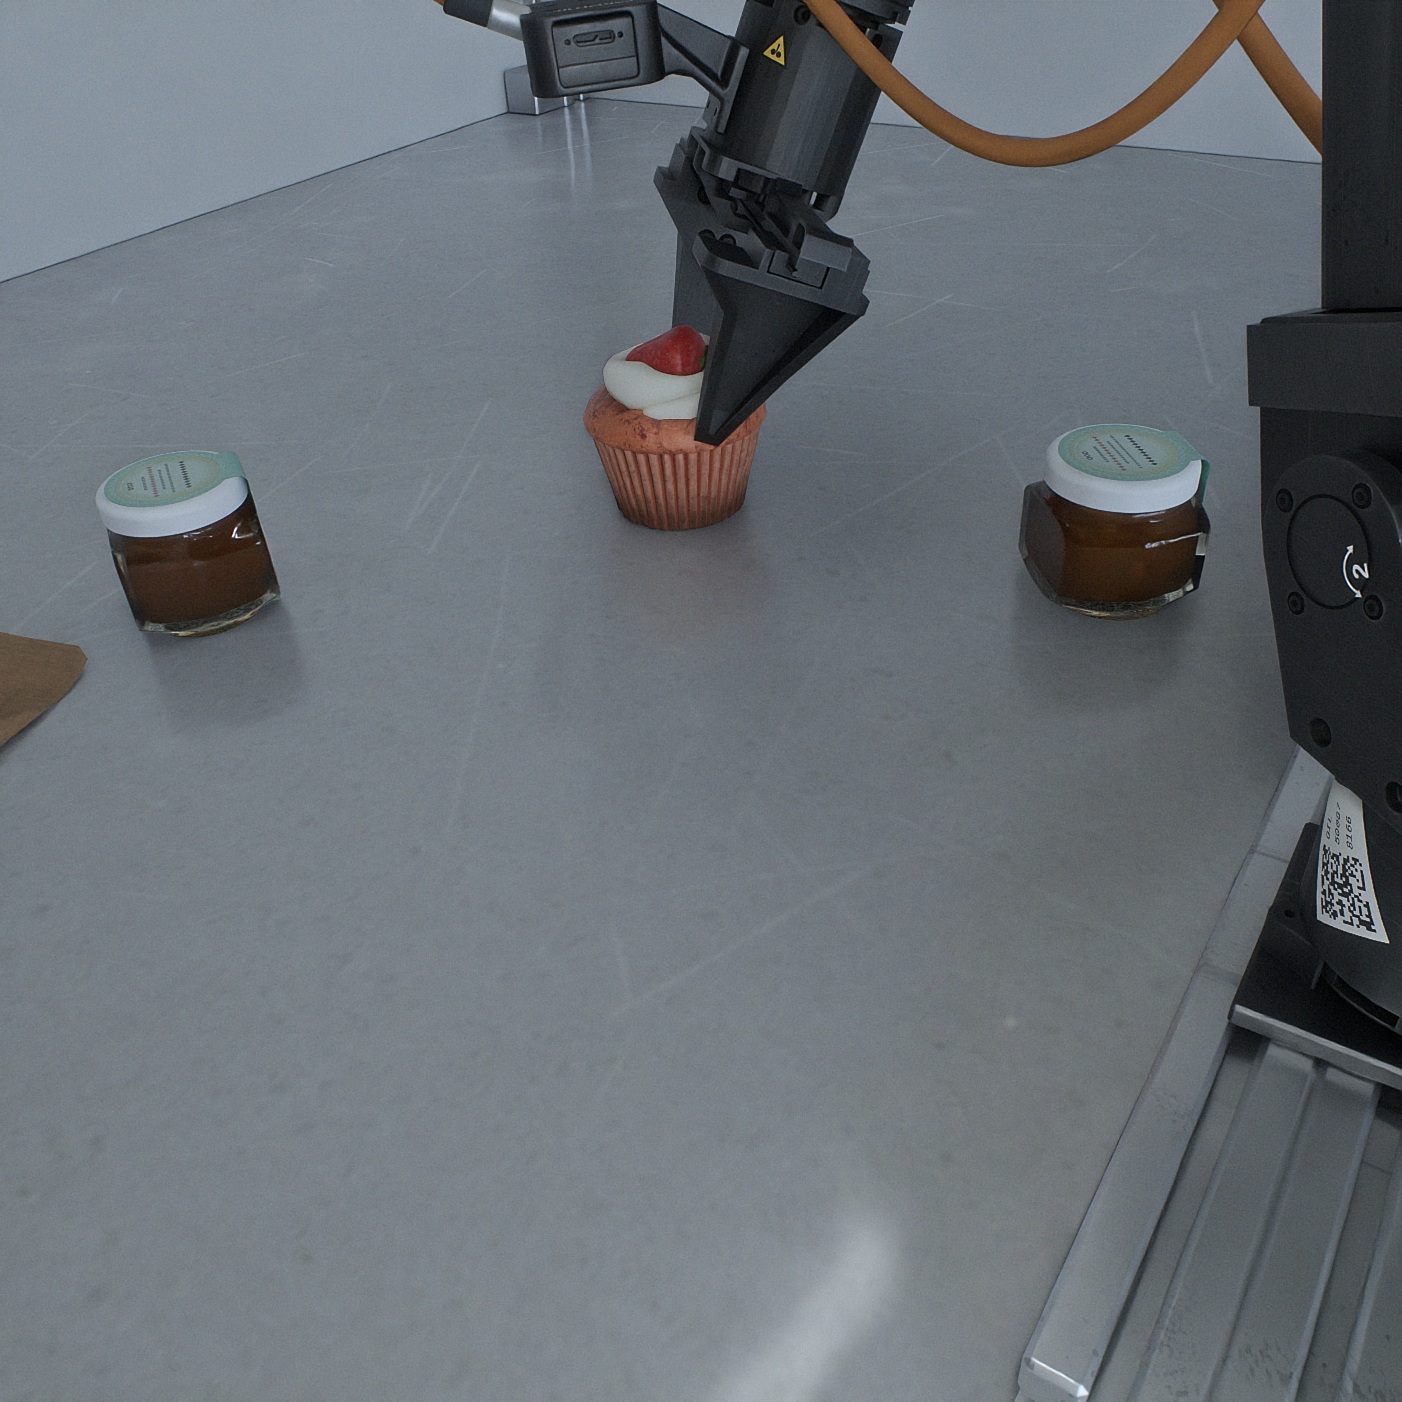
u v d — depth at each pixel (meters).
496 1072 0.318
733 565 0.511
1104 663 0.444
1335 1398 0.222
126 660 0.478
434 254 0.861
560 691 0.448
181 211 0.955
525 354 0.706
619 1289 0.271
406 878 0.376
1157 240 0.807
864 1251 0.275
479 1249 0.280
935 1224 0.280
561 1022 0.330
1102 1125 0.297
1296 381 0.239
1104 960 0.337
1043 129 1.020
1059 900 0.355
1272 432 0.251
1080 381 0.638
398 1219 0.287
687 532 0.535
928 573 0.498
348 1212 0.289
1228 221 0.830
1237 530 0.513
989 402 0.624
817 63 0.441
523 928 0.357
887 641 0.462
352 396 0.671
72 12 0.847
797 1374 0.255
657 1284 0.272
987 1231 0.278
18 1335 0.270
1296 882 0.306
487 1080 0.316
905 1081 0.310
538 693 0.447
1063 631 0.461
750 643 0.466
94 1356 0.266
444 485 0.581
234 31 0.948
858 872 0.368
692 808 0.394
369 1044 0.327
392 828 0.394
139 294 0.825
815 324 0.469
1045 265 0.780
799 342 0.473
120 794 0.414
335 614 0.497
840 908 0.357
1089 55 0.973
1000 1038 0.319
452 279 0.817
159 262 0.879
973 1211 0.282
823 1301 0.267
